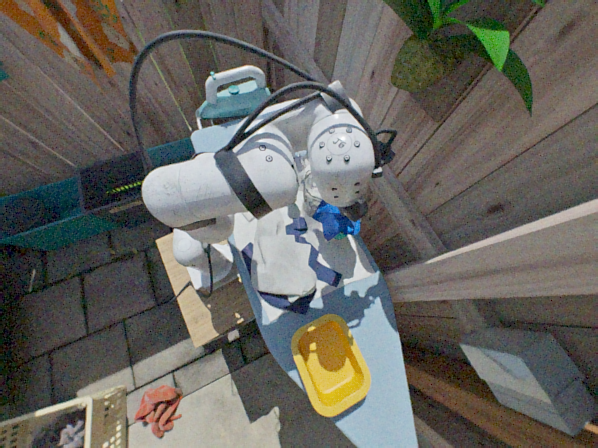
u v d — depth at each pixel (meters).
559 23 0.256
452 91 0.378
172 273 0.724
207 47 1.059
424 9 0.321
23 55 0.825
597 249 0.213
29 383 1.146
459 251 0.369
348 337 0.491
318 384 0.500
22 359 1.181
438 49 0.338
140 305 1.322
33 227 1.221
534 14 0.276
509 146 0.347
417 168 0.535
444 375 0.583
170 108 1.238
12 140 1.045
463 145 0.413
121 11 0.836
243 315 0.693
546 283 0.265
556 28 0.260
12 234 1.250
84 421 1.037
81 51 0.654
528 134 0.320
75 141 1.172
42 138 1.093
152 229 1.502
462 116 0.395
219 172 0.239
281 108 0.231
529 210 0.355
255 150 0.236
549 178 0.317
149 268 1.418
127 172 1.488
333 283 0.589
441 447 0.734
